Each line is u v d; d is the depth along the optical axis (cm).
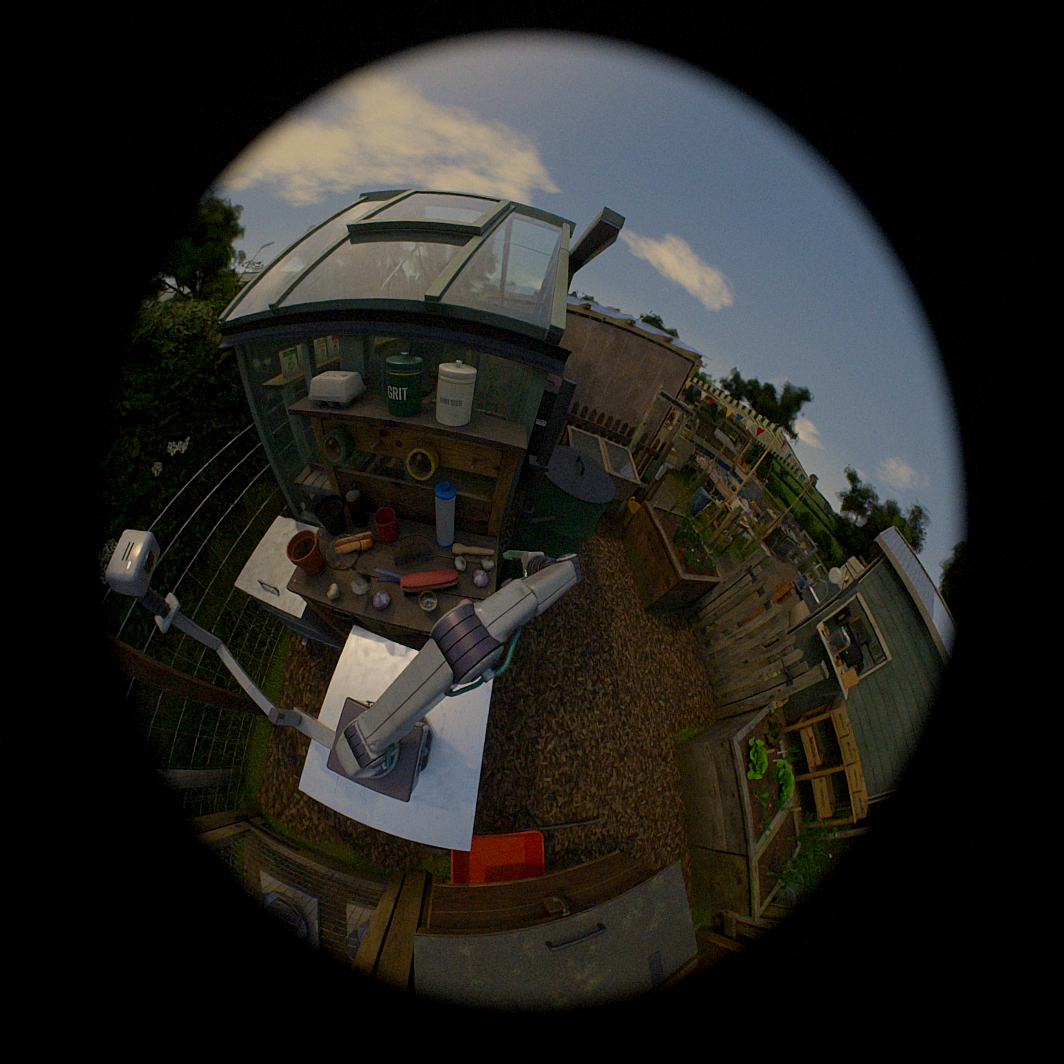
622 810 79.9
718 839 43.5
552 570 32.5
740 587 147.9
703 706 138.1
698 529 347.3
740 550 376.5
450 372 43.4
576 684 136.0
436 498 65.7
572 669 142.8
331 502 65.0
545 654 145.4
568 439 225.9
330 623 70.3
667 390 253.8
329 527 61.1
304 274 28.3
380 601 55.9
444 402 48.3
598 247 41.9
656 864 50.3
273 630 78.2
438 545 80.0
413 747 32.2
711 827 52.9
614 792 88.4
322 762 29.3
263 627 75.1
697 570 175.1
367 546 66.3
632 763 102.7
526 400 61.5
